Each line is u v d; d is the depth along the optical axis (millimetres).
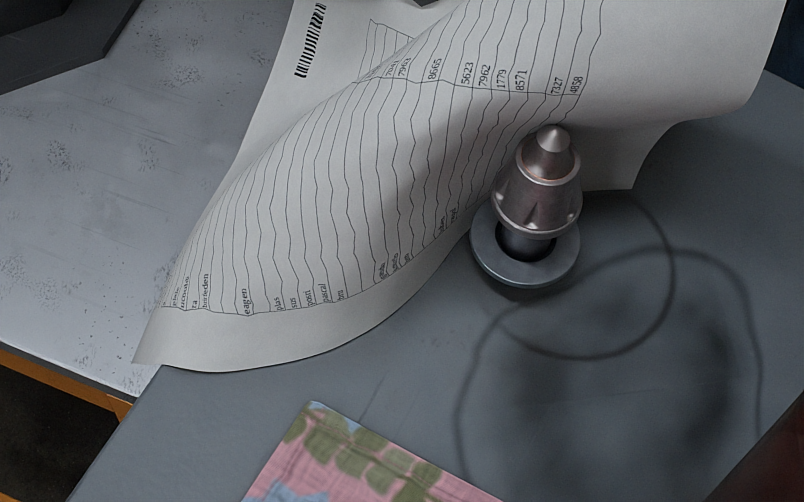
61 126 682
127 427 433
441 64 381
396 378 450
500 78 373
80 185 662
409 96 386
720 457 439
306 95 520
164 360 447
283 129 518
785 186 505
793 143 517
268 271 428
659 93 378
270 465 428
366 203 407
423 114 384
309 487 424
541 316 466
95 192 660
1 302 621
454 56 379
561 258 456
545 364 455
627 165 481
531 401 447
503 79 373
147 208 656
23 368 644
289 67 532
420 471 430
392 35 478
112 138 679
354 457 431
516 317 465
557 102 382
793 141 518
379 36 483
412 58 389
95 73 703
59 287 628
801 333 468
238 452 431
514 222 427
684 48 364
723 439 443
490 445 438
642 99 380
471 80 375
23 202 654
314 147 409
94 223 650
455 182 430
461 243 481
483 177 444
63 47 701
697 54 365
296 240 420
